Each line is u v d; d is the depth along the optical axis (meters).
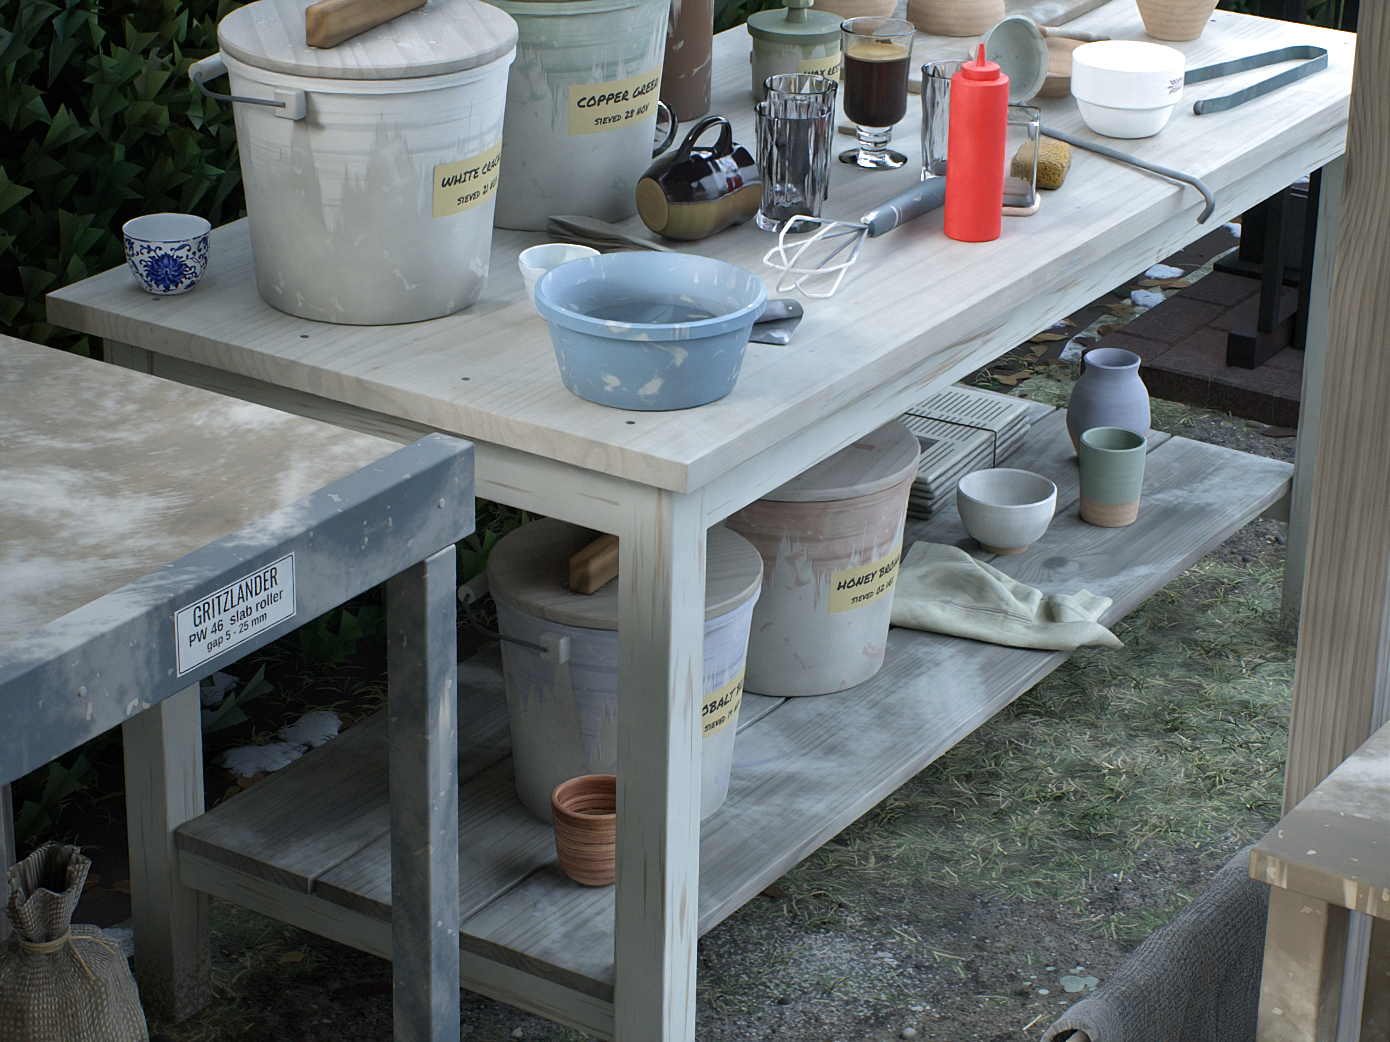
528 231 3.347
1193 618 4.381
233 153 3.610
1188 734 4.078
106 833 3.795
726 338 2.898
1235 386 5.019
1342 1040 2.459
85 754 3.661
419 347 3.044
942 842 3.819
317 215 3.044
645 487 2.883
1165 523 4.098
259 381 3.095
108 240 3.549
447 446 2.638
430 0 3.172
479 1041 3.419
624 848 3.027
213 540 2.510
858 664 3.657
